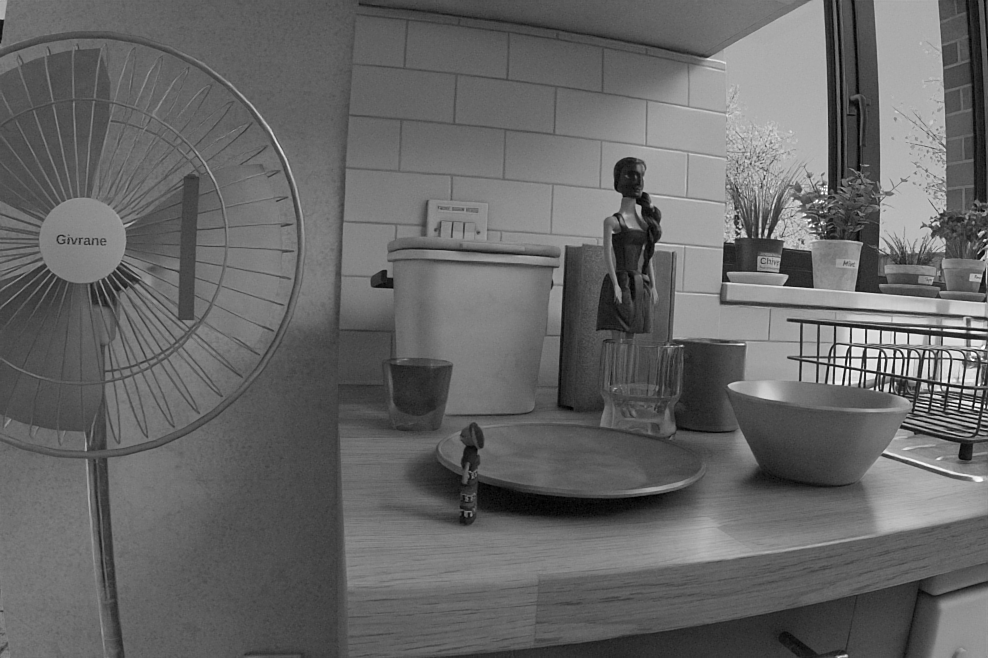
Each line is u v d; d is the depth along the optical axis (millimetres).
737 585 328
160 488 833
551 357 943
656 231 661
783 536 354
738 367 643
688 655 371
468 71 885
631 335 673
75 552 808
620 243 654
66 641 810
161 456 831
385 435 584
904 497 422
